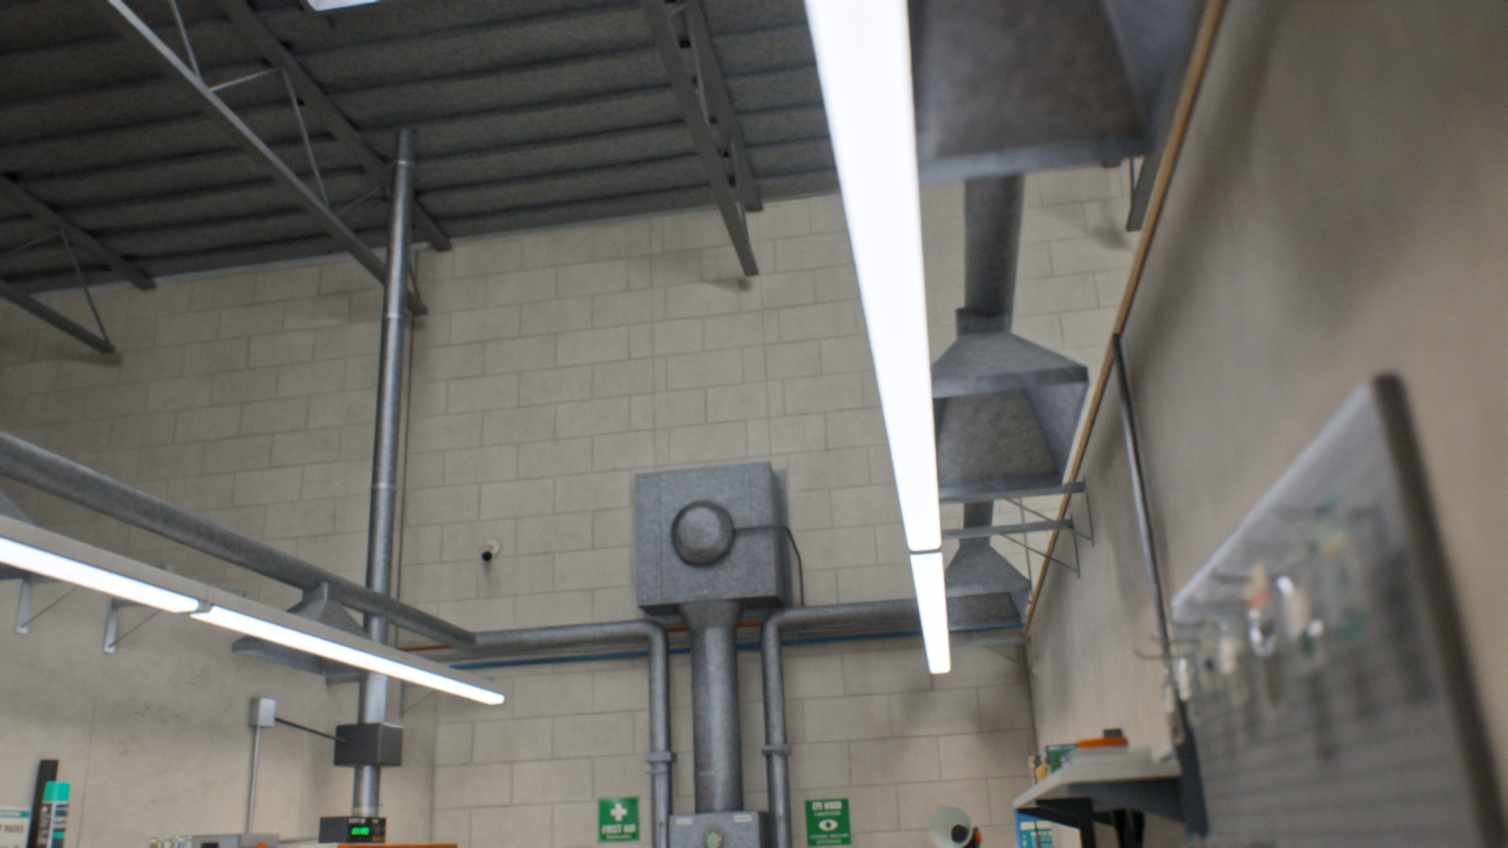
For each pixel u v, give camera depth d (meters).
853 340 6.120
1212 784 1.671
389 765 4.697
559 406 6.276
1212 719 1.632
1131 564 2.311
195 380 6.713
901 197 1.371
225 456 6.517
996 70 1.311
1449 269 0.831
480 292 6.587
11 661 3.191
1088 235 6.094
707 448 6.060
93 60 5.054
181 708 3.894
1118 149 1.340
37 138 5.633
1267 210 1.233
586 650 5.819
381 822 4.218
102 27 4.918
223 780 4.079
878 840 5.309
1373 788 1.024
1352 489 1.007
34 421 6.808
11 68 5.073
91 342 6.419
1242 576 1.399
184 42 4.385
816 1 1.050
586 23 4.998
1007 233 2.019
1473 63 0.765
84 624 3.486
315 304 6.744
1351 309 1.025
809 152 6.015
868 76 1.151
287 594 6.184
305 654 4.501
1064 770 1.817
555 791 5.619
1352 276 1.015
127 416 6.711
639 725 5.656
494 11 4.957
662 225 6.532
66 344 6.948
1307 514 0.970
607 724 5.683
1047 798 2.601
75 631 3.445
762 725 5.560
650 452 6.105
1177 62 1.182
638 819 5.511
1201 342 1.574
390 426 5.136
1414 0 0.840
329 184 6.079
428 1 4.878
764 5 4.944
